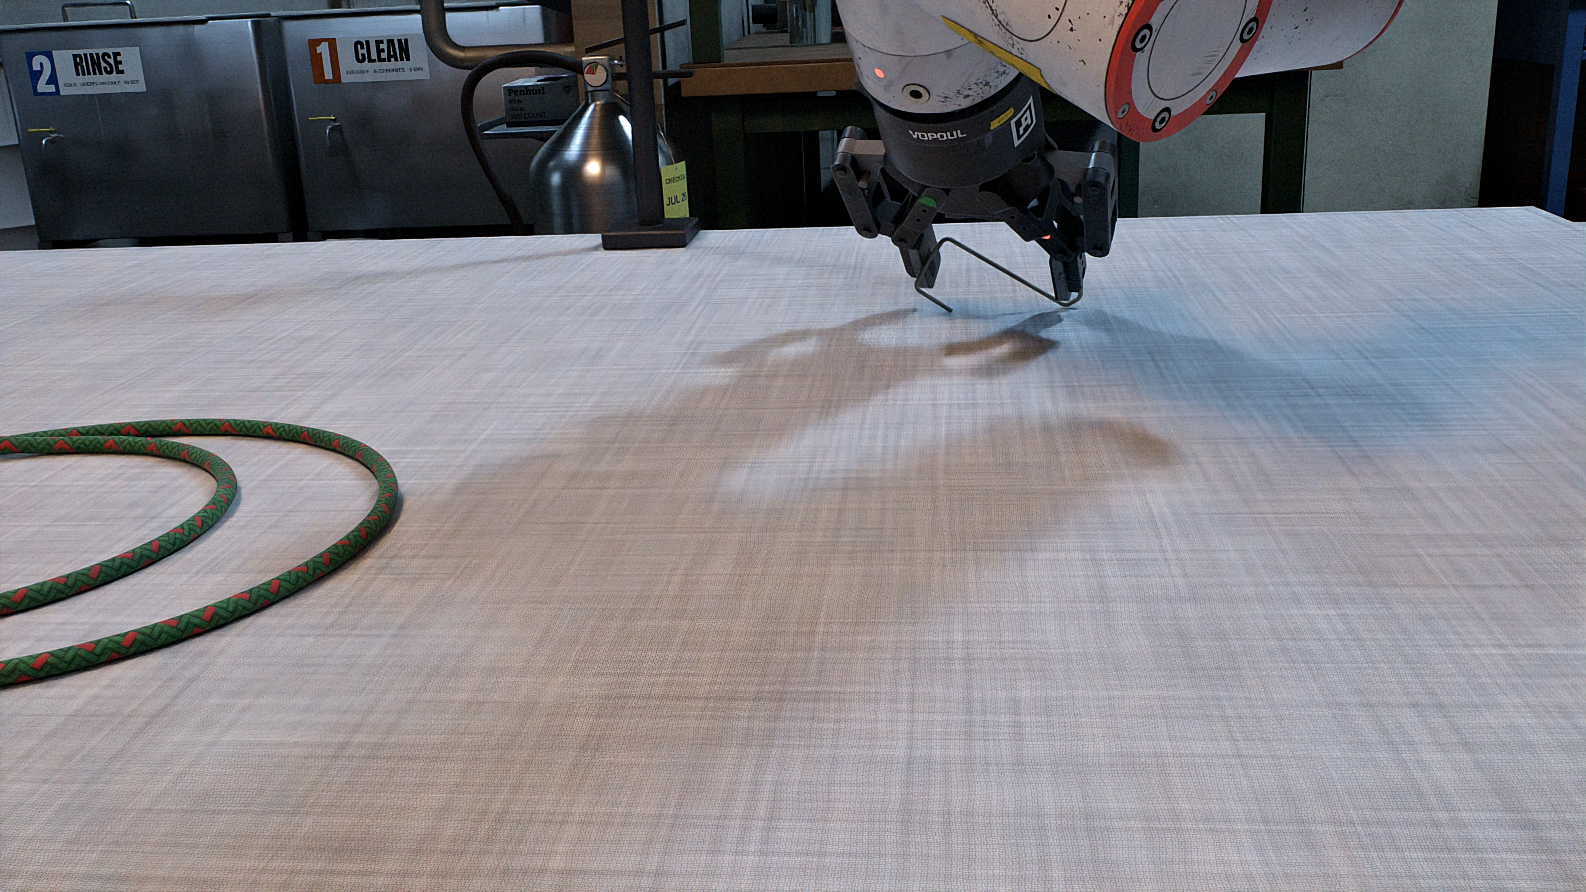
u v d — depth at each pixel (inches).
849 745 13.54
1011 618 16.02
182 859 12.24
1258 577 16.76
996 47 19.95
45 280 39.24
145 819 12.87
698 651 15.59
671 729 13.98
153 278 38.77
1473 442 20.97
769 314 31.14
